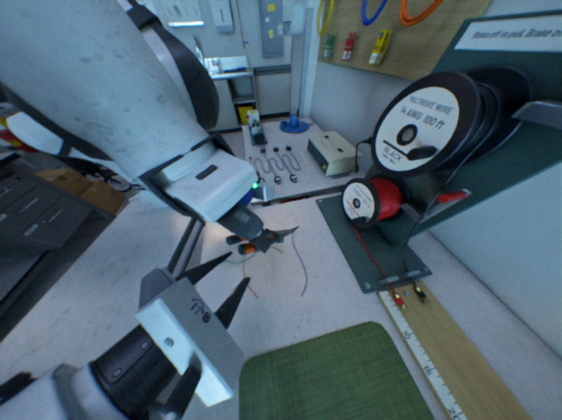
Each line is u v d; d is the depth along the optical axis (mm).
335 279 343
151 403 99
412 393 229
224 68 2448
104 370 89
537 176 239
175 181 111
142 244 507
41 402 69
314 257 379
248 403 229
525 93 157
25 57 61
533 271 260
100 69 72
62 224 1041
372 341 270
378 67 454
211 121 200
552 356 250
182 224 557
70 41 64
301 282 342
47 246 981
